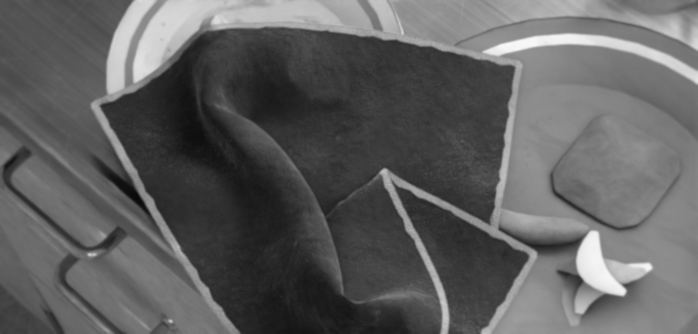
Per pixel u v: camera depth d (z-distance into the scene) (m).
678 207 0.949
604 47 0.990
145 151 0.976
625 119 0.978
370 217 0.935
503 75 0.986
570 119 0.982
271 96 0.977
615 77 0.986
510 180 0.966
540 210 0.955
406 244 0.931
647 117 0.977
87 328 1.597
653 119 0.976
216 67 0.968
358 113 0.974
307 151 0.973
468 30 1.023
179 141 0.983
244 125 0.957
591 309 0.923
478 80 0.985
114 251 1.203
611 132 0.969
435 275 0.922
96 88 1.023
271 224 0.942
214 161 0.973
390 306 0.891
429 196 0.946
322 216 0.930
